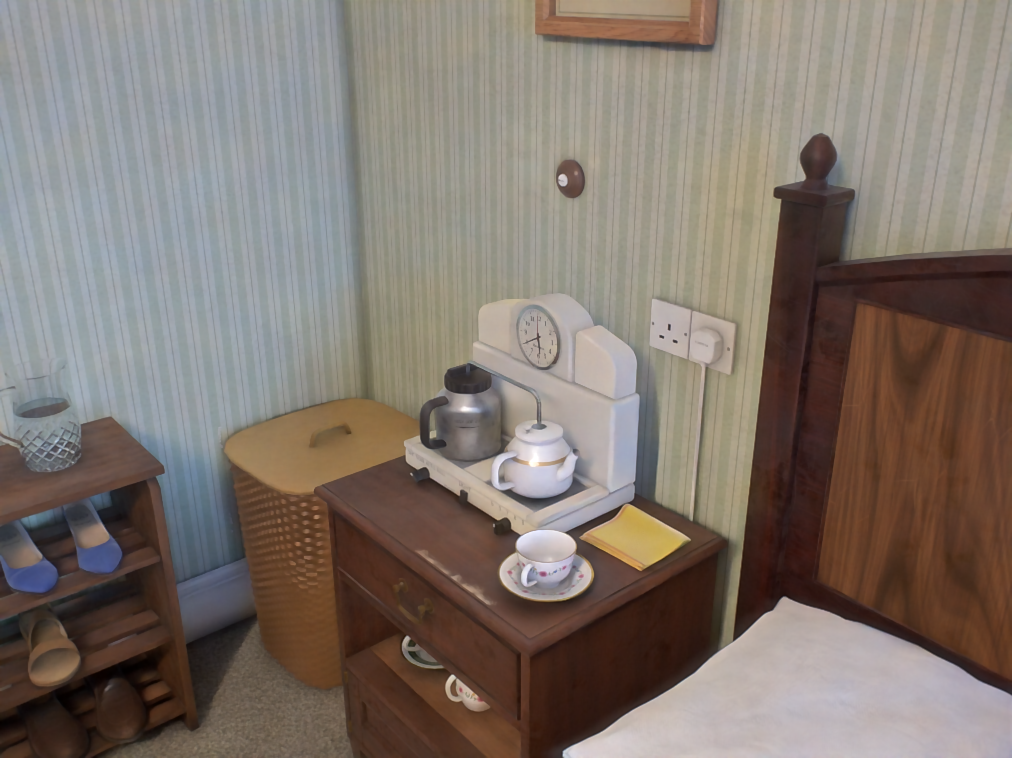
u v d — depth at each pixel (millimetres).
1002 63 1101
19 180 1801
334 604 2086
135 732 1937
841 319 1256
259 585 2193
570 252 1747
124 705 1981
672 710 1045
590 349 1508
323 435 2172
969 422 1152
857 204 1285
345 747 2012
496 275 1934
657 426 1686
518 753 1568
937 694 1007
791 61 1307
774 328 1324
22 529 1884
